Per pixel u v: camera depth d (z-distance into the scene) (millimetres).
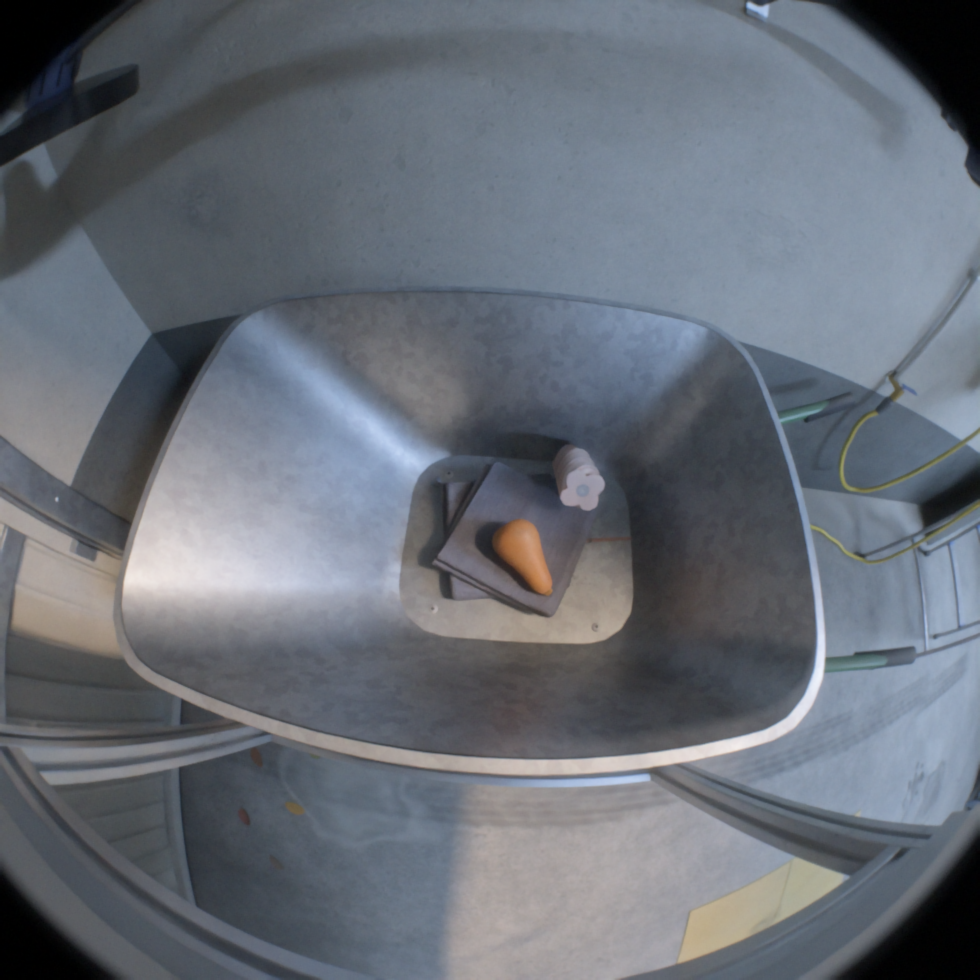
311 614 487
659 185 351
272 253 491
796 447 841
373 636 522
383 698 351
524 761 259
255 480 482
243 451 477
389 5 135
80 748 162
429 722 312
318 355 570
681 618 492
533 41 189
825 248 330
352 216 442
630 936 445
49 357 346
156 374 674
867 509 1002
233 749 444
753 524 416
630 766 251
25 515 331
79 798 278
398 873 595
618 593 600
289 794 681
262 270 521
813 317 462
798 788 604
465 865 613
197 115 219
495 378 601
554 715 338
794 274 402
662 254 455
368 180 387
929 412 515
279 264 514
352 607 540
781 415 583
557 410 635
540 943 466
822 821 153
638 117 265
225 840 578
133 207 323
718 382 505
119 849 299
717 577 454
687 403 556
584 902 536
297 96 245
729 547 447
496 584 551
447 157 358
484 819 676
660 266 476
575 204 408
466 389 620
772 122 192
